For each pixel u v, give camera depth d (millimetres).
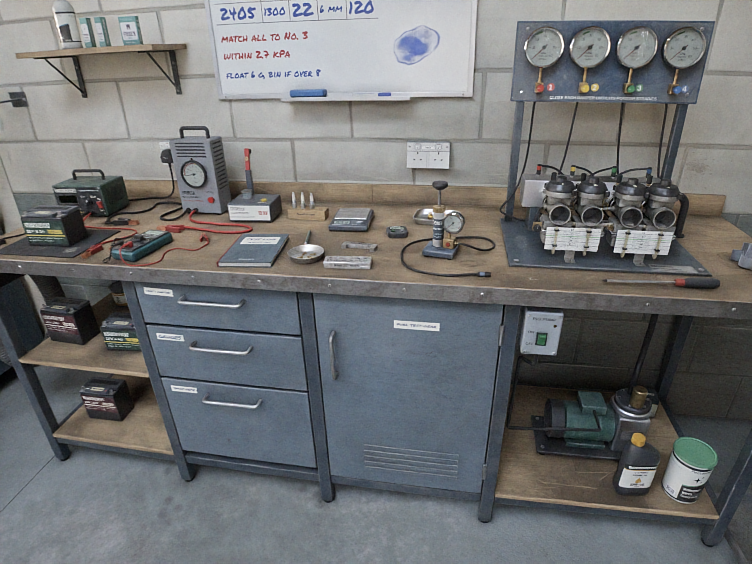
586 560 1409
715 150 1483
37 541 1492
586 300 1089
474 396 1307
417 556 1441
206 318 1345
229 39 1576
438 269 1214
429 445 1419
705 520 1381
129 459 1811
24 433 1939
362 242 1392
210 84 1669
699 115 1447
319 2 1479
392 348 1281
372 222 1547
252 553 1460
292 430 1490
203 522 1561
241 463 1620
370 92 1575
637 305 1073
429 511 1585
